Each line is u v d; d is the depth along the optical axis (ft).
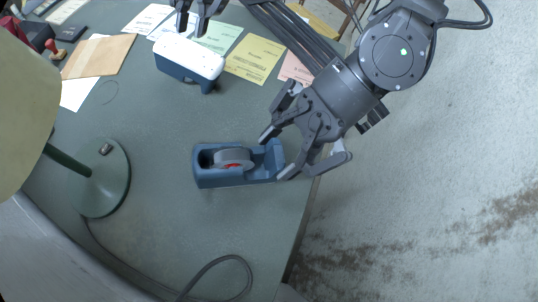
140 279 0.833
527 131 0.549
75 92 1.092
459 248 0.778
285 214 1.127
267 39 1.586
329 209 2.919
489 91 0.844
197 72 1.084
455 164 1.037
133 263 0.855
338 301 1.622
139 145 1.089
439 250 0.910
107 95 1.148
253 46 1.525
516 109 0.630
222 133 1.222
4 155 0.239
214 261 0.825
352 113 0.722
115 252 0.848
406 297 0.959
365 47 0.479
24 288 0.278
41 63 0.342
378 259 1.430
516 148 0.604
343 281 1.733
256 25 1.641
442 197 1.063
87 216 0.836
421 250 1.051
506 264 0.473
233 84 1.361
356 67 0.668
